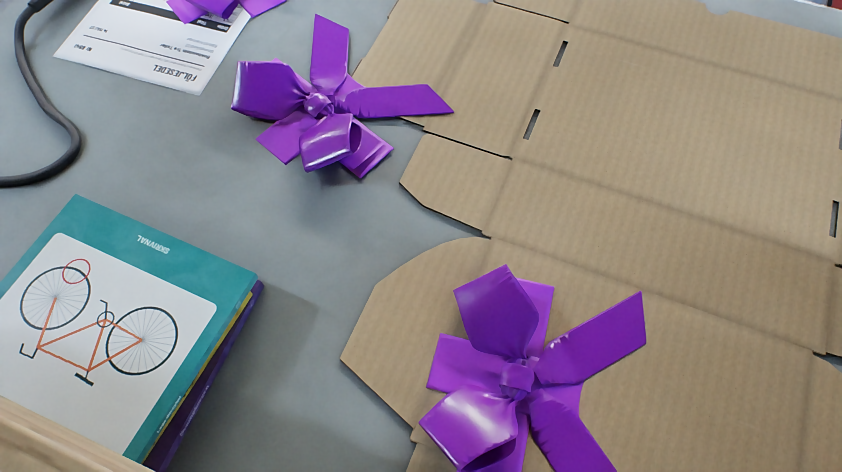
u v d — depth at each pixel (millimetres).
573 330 408
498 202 457
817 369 394
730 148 478
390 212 458
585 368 395
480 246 440
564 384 391
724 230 443
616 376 393
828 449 370
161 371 361
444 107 499
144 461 366
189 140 492
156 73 527
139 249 401
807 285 422
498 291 394
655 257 433
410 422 381
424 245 444
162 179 475
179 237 450
